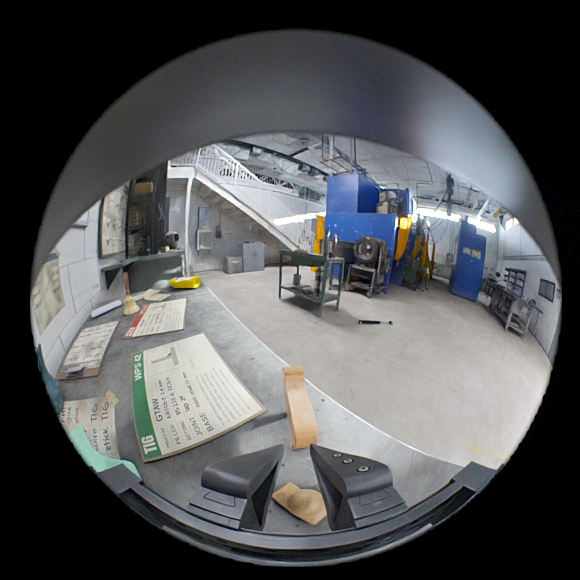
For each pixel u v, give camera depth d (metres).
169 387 0.215
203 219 4.362
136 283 1.150
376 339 1.802
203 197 4.179
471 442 0.328
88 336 0.222
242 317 2.181
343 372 1.306
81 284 0.279
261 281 4.053
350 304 2.873
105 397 0.118
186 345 0.341
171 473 0.078
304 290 2.534
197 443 0.138
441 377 1.073
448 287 5.559
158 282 1.327
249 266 5.058
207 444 0.143
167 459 0.095
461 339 1.637
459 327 1.998
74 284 0.218
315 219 7.715
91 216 0.289
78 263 0.243
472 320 2.246
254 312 2.357
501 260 4.315
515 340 1.123
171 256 1.360
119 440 0.070
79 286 0.261
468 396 0.737
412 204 4.000
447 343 1.598
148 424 0.130
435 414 0.730
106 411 0.095
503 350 1.066
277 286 3.698
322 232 8.316
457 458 0.294
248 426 0.187
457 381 0.957
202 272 4.922
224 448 0.145
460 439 0.419
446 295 4.107
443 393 0.890
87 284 0.338
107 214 0.461
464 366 1.114
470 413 0.568
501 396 0.465
